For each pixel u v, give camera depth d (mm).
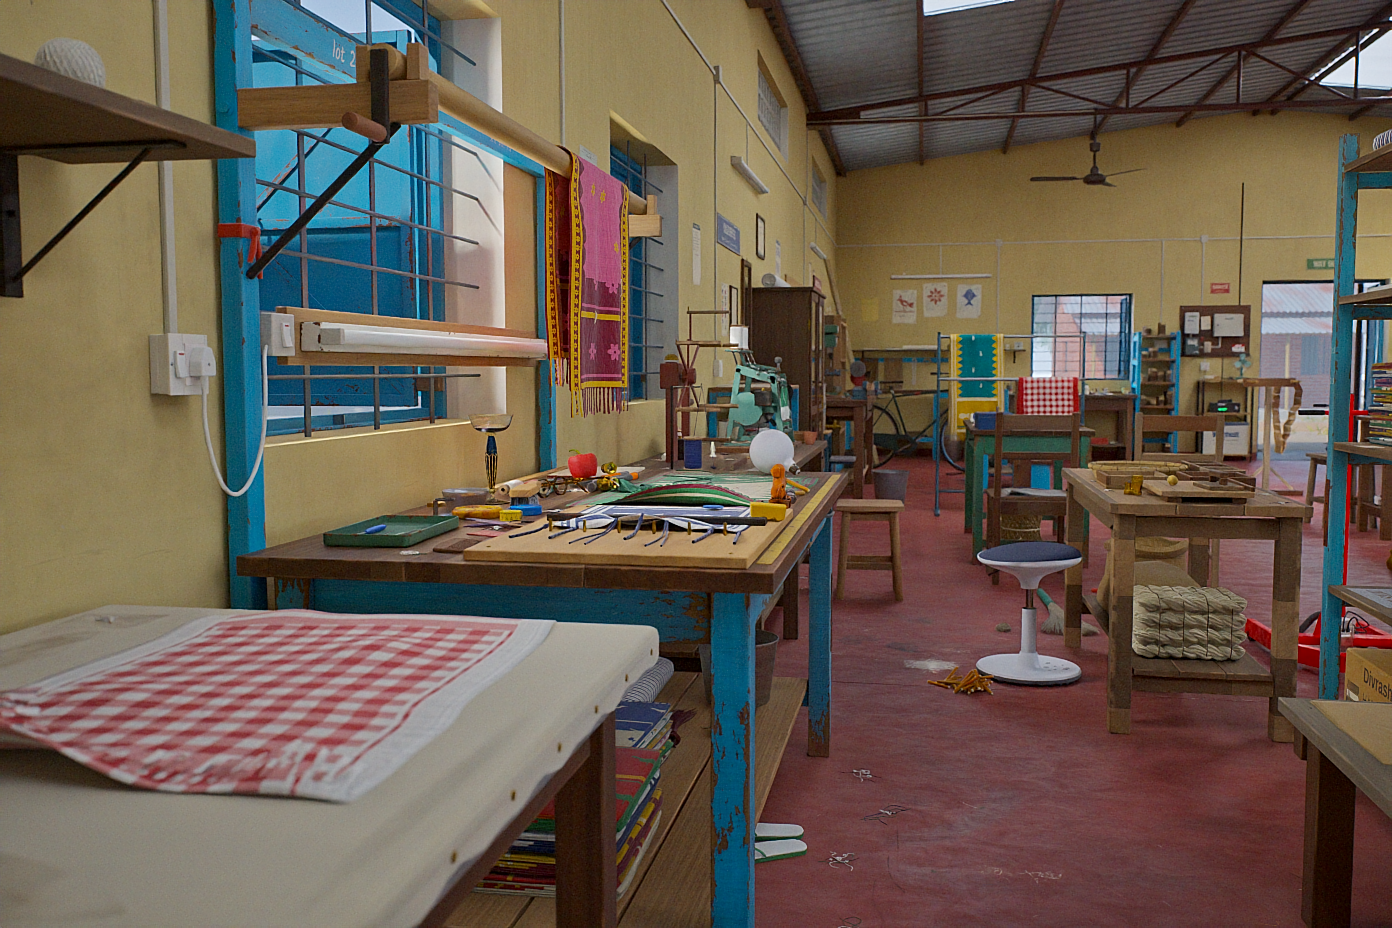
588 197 2776
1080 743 3458
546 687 1161
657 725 2597
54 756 955
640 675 1347
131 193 1678
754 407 5040
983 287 14640
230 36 1838
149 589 1728
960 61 10117
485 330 2929
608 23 4171
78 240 1574
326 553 1883
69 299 1559
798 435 5653
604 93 4130
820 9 8297
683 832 2257
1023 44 9806
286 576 1842
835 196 14730
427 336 2425
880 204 14798
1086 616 5238
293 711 1078
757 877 2547
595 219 2817
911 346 14681
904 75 10370
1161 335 13919
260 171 3254
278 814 830
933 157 14609
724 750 1774
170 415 1771
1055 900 2435
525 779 960
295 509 2128
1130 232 14278
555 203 2695
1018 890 2482
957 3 8656
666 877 2057
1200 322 14187
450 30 3148
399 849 769
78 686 1158
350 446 2329
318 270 3237
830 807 2954
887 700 3910
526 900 1969
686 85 5534
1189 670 3508
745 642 1756
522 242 3309
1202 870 2580
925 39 9338
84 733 1008
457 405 3220
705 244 6063
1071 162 14345
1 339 1445
